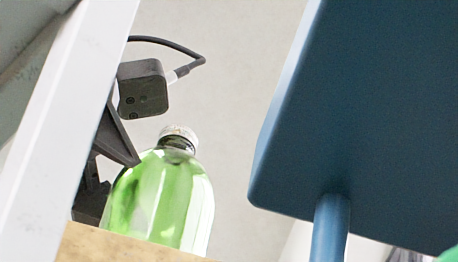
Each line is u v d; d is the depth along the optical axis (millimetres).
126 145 922
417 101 648
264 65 4258
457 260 321
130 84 1015
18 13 613
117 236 800
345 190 701
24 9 611
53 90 517
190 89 4360
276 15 4094
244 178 4678
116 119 929
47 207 480
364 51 625
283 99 656
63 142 505
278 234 4903
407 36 617
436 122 659
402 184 695
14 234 461
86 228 795
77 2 577
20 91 620
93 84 537
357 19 611
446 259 320
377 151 677
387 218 716
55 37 592
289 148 679
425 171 686
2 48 631
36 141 494
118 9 577
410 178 691
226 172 4660
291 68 654
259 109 4412
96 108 531
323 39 621
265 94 4357
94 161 994
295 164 688
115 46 562
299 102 654
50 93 515
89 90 533
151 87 1024
